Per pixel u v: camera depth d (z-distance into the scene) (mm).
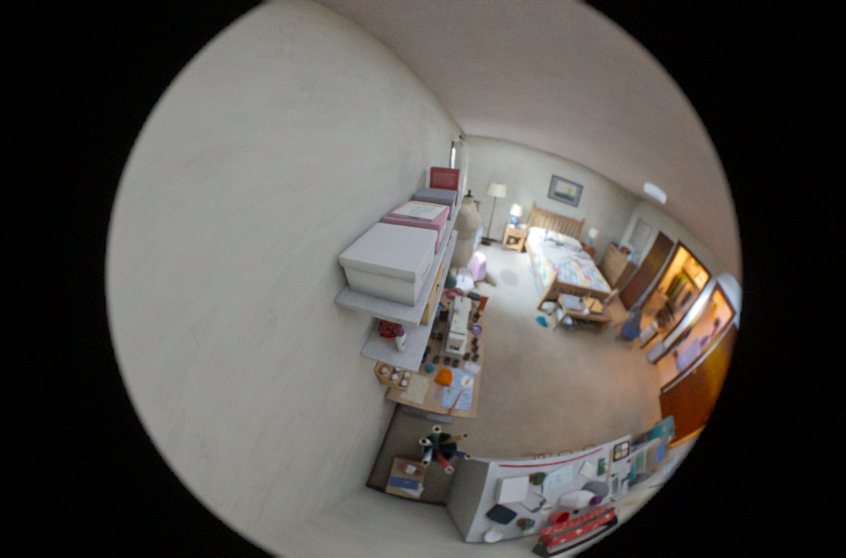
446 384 1088
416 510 549
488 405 1549
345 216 420
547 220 3563
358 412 665
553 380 1670
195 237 96
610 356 1729
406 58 336
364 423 747
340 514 279
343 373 525
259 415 186
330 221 371
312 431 343
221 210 127
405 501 685
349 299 440
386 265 371
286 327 287
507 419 1396
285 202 238
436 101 851
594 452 413
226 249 150
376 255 399
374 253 405
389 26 141
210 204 107
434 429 901
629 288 2450
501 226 4038
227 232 146
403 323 410
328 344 436
